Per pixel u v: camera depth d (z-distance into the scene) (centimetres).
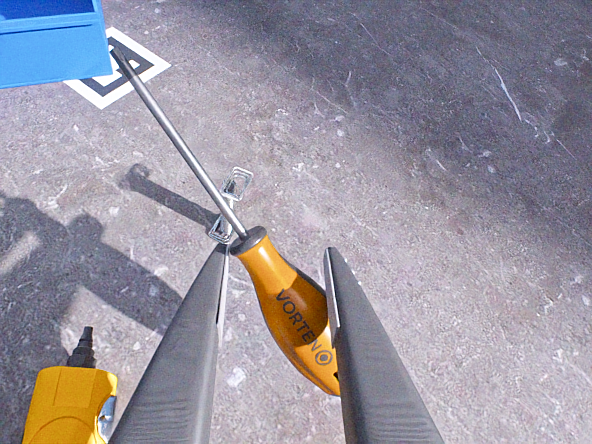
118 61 17.8
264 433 25.5
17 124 35.1
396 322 30.2
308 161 36.8
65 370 22.4
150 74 39.9
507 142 41.0
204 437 13.8
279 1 48.5
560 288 33.2
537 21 53.1
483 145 40.4
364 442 13.7
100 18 35.8
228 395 26.4
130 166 34.3
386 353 16.4
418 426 14.2
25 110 36.0
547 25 52.9
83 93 37.7
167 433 13.4
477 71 46.2
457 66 46.2
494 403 28.0
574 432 27.6
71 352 26.6
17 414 24.4
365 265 32.2
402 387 15.3
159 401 14.2
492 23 51.5
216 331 16.9
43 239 30.2
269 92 40.6
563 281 33.6
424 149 39.2
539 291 32.9
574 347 30.8
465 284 32.4
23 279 28.5
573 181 39.4
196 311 17.3
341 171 36.6
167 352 15.7
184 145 18.8
